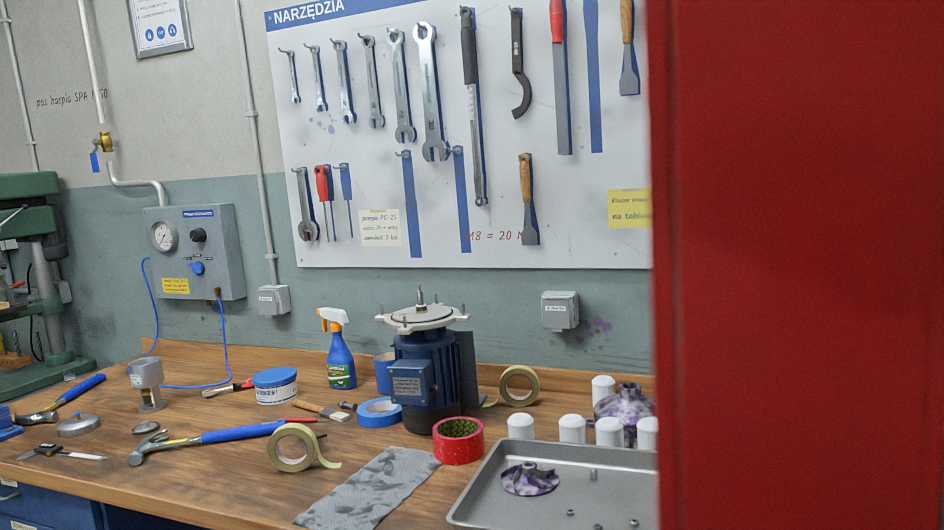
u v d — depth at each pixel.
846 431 0.244
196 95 1.872
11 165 2.309
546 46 1.402
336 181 1.708
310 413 1.546
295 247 1.813
